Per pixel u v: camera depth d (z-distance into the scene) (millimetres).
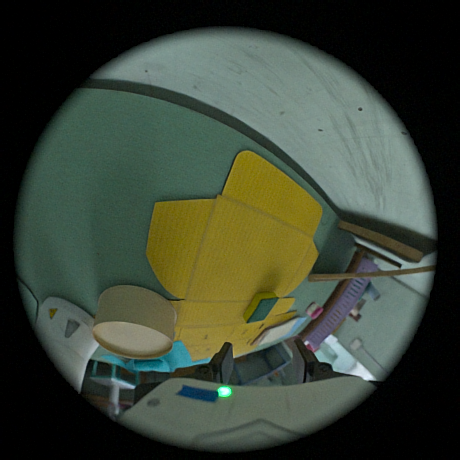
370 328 980
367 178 110
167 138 114
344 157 108
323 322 610
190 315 221
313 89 50
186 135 120
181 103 119
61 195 83
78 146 73
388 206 120
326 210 258
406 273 104
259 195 179
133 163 112
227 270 209
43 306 79
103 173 101
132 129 95
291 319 426
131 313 126
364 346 934
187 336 247
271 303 260
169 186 137
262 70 51
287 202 202
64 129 53
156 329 133
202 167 142
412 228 100
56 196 79
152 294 173
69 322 104
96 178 99
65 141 61
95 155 88
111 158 99
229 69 57
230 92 88
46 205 74
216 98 102
